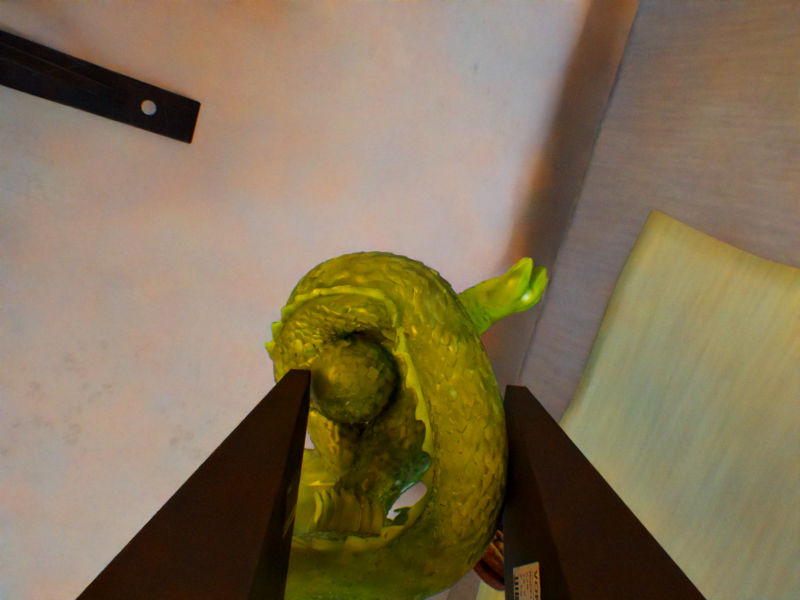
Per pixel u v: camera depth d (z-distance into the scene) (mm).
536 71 440
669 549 322
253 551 93
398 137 383
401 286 129
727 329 316
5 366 284
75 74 248
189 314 331
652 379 343
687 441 323
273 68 322
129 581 86
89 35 269
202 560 91
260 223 342
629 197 372
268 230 346
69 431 310
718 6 346
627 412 352
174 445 347
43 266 282
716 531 305
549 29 436
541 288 144
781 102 312
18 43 250
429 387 131
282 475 111
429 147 400
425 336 129
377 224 391
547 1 428
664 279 346
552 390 395
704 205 335
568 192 499
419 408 135
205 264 329
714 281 324
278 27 318
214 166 318
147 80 287
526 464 122
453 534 128
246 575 89
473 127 418
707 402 318
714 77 342
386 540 135
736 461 303
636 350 353
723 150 332
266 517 100
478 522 128
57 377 299
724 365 314
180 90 297
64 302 292
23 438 297
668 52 366
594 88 483
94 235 292
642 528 106
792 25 314
